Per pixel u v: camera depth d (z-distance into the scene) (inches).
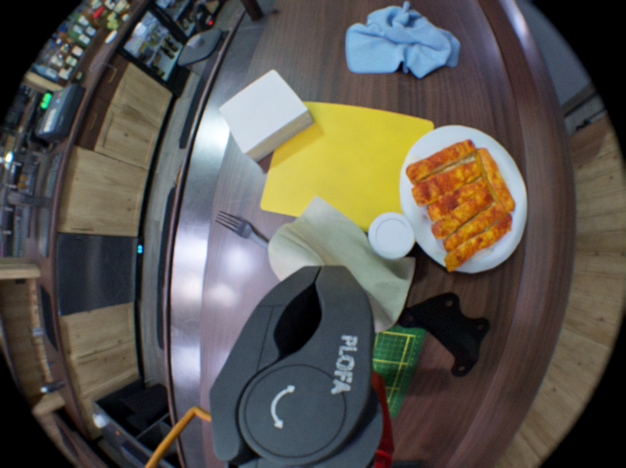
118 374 55.82
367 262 12.92
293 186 14.13
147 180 68.95
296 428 2.36
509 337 10.48
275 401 2.73
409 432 11.72
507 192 10.10
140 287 68.88
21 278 33.53
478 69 11.49
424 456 11.19
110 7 32.55
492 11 10.20
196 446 16.84
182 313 17.12
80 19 26.80
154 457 2.86
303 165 14.05
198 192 17.12
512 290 10.84
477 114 11.64
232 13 68.61
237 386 3.00
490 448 8.92
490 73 11.24
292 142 14.28
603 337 20.17
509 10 9.09
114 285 56.67
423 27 11.23
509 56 10.32
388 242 10.39
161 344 67.04
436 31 11.00
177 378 17.25
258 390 2.92
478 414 10.43
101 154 46.91
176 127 69.14
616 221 21.26
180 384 17.17
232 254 14.97
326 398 2.69
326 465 2.15
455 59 11.87
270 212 14.49
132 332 64.52
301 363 3.27
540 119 9.52
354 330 3.65
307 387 2.89
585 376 21.54
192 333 16.85
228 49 17.57
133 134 55.88
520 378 9.21
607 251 24.20
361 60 13.48
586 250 32.26
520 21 8.87
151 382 68.87
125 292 61.27
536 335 9.20
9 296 28.87
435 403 11.53
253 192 14.81
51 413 33.05
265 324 4.09
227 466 2.39
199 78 68.59
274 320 4.15
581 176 33.97
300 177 14.06
